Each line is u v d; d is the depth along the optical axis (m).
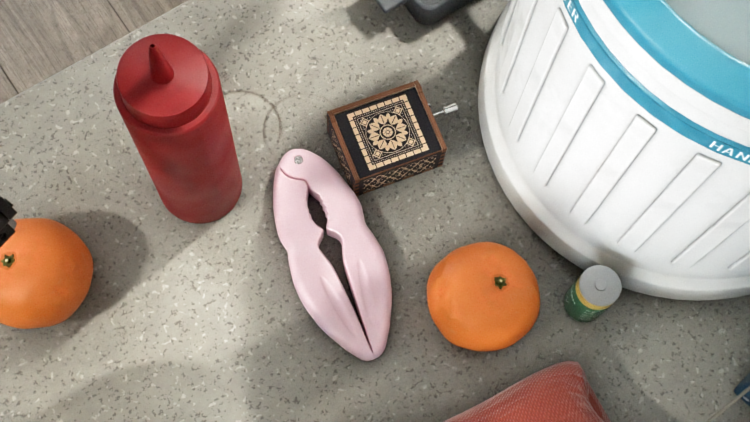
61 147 0.741
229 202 0.715
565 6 0.534
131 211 0.730
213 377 0.700
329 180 0.723
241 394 0.697
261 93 0.758
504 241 0.733
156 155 0.607
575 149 0.612
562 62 0.569
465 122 0.757
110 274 0.717
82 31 1.765
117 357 0.701
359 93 0.760
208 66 0.586
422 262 0.727
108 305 0.711
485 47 0.774
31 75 1.740
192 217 0.714
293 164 0.726
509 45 0.669
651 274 0.696
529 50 0.615
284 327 0.711
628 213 0.627
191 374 0.700
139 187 0.735
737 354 0.717
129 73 0.567
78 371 0.698
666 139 0.533
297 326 0.711
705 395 0.708
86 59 0.760
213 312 0.712
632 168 0.578
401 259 0.727
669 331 0.719
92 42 1.760
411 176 0.743
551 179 0.667
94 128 0.746
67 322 0.707
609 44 0.511
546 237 0.717
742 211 0.566
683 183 0.558
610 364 0.711
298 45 0.769
